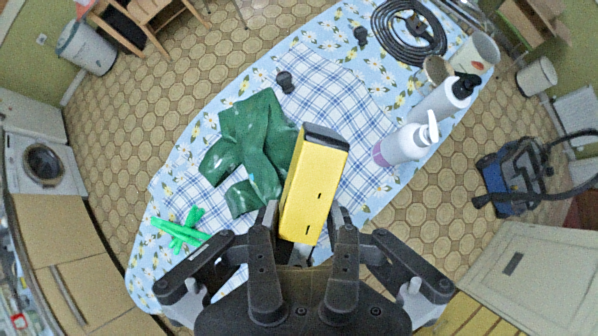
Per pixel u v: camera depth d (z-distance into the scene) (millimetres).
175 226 350
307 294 81
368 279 1182
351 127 390
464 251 1143
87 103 1480
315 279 89
